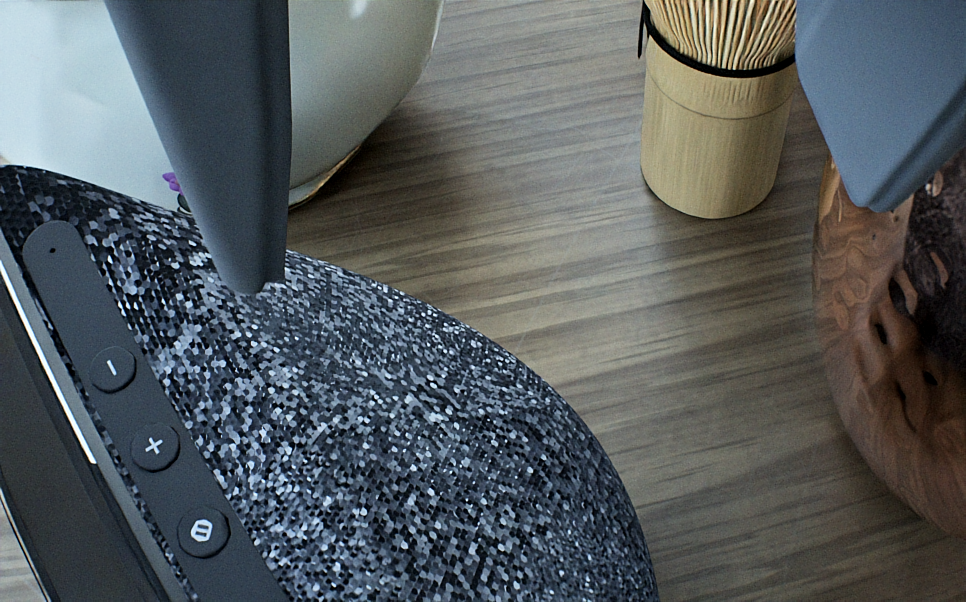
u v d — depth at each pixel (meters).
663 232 0.233
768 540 0.196
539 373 0.218
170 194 0.196
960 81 0.055
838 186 0.157
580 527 0.141
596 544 0.141
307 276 0.155
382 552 0.117
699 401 0.212
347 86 0.196
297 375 0.132
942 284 0.133
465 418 0.143
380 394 0.137
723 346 0.218
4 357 0.154
